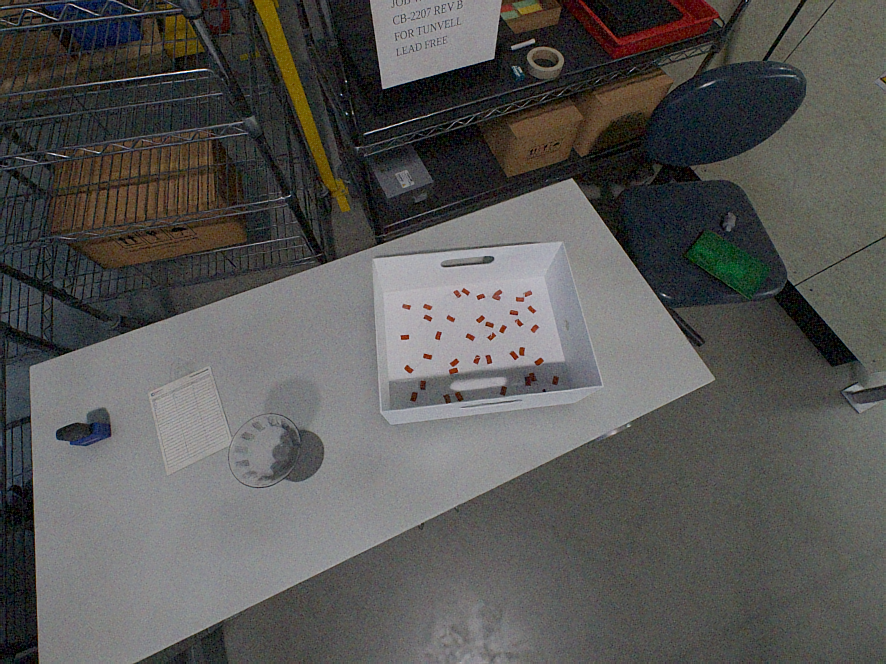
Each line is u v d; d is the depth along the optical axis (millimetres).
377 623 1137
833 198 1232
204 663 997
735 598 1179
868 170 1129
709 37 1165
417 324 705
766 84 915
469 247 774
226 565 557
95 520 576
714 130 1030
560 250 651
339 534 575
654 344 702
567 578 1190
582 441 633
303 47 2127
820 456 1344
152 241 1151
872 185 1133
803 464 1333
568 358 666
